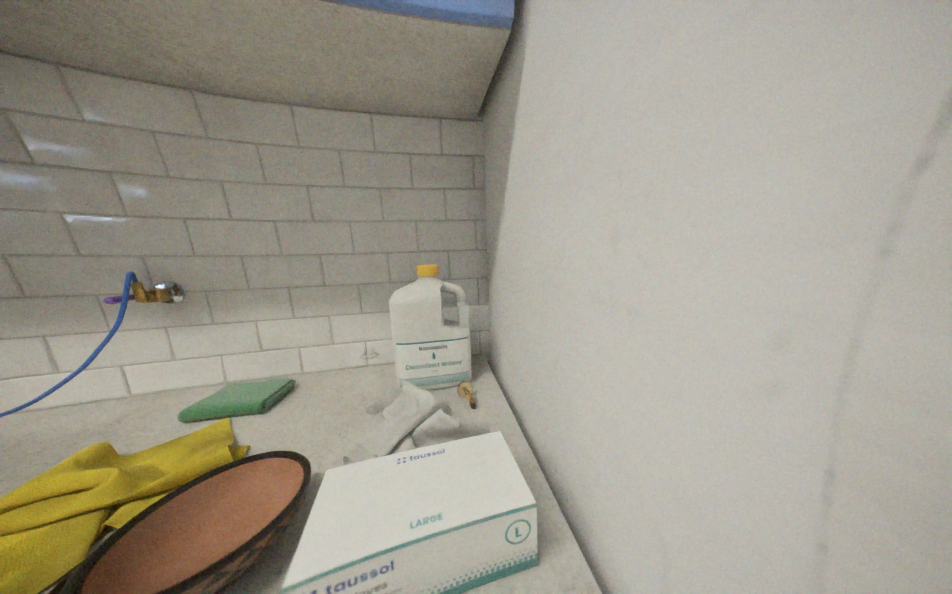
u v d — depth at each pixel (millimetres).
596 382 304
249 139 652
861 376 119
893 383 113
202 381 731
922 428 110
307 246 710
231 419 591
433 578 284
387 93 595
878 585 126
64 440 582
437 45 458
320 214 701
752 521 173
